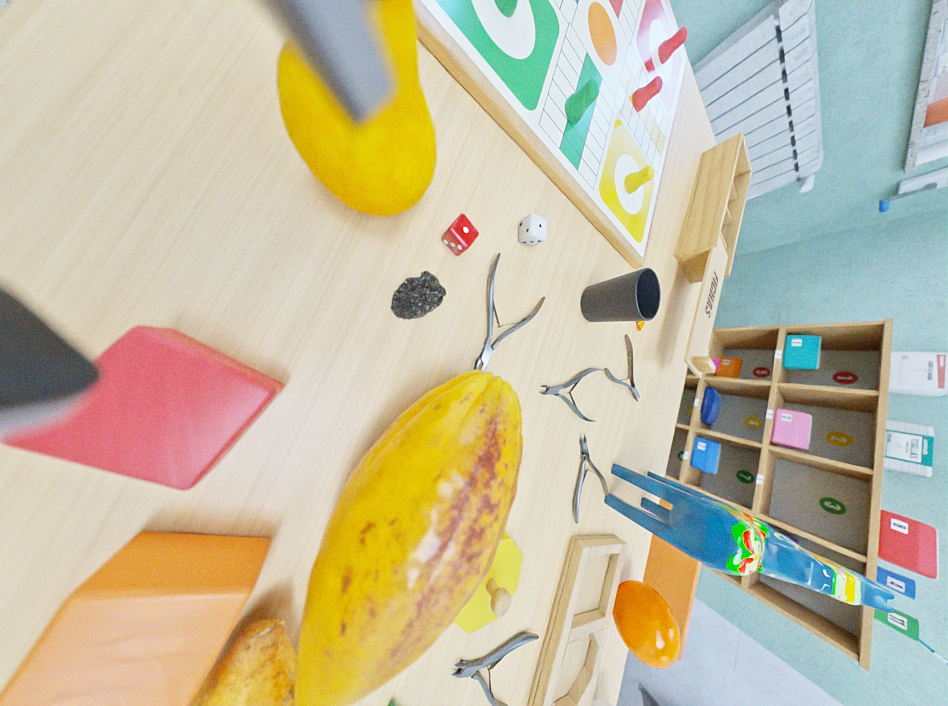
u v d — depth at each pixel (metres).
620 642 0.353
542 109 0.206
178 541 0.109
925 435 0.952
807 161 1.124
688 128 0.394
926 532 0.843
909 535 0.856
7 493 0.090
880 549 0.877
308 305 0.136
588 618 0.281
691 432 1.393
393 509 0.094
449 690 0.199
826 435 1.201
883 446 0.914
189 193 0.110
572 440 0.270
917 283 1.177
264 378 0.119
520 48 0.191
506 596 0.184
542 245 0.231
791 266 1.564
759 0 0.859
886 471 1.068
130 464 0.092
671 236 0.379
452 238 0.165
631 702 1.424
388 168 0.105
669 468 1.653
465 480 0.101
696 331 0.331
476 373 0.152
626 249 0.292
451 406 0.120
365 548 0.089
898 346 1.156
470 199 0.187
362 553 0.089
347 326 0.147
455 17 0.161
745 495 1.339
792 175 1.186
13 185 0.088
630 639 0.285
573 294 0.259
